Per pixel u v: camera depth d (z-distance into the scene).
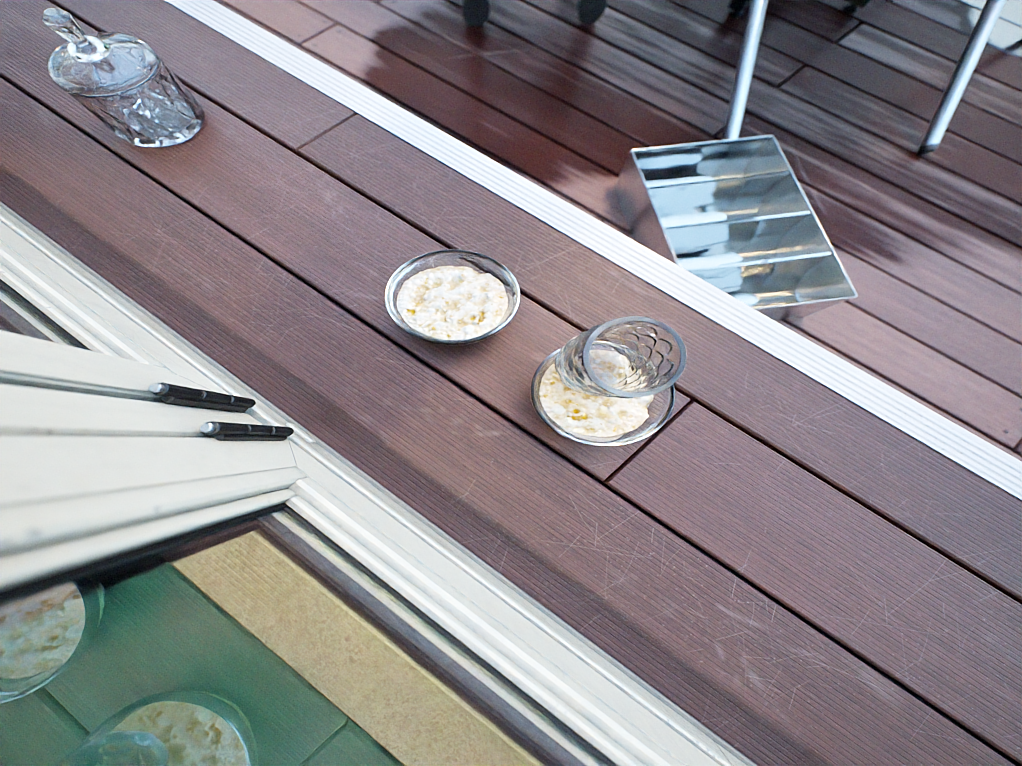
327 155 0.454
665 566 0.343
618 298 0.410
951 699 0.319
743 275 0.665
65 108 0.467
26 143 0.453
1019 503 0.361
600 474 0.363
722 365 0.392
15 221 0.408
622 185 0.743
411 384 0.383
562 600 0.335
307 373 0.385
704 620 0.332
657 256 0.421
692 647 0.327
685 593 0.337
